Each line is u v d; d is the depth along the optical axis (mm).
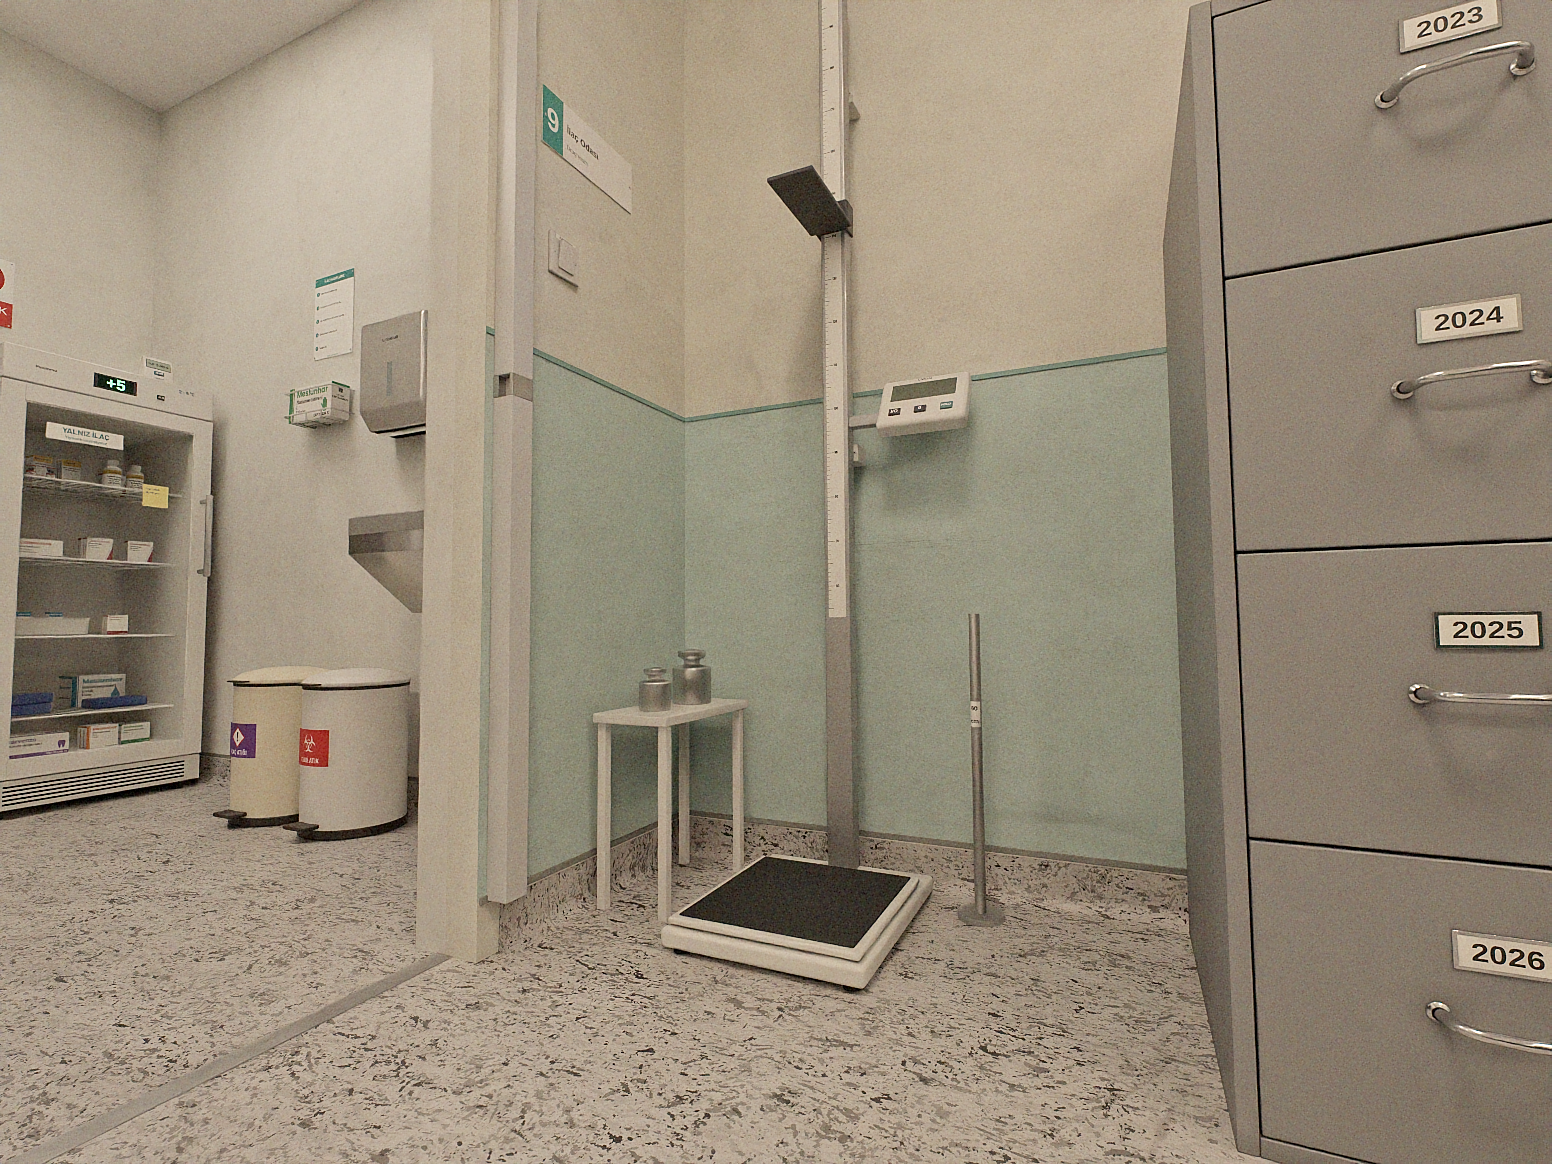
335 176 2630
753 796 1806
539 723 1427
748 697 1825
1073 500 1525
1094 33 1552
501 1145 826
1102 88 1540
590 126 1626
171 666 2737
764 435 1841
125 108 3056
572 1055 997
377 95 2551
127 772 2512
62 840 2026
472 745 1300
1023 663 1552
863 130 1766
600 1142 830
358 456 2502
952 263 1658
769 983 1193
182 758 2660
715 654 1871
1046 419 1556
